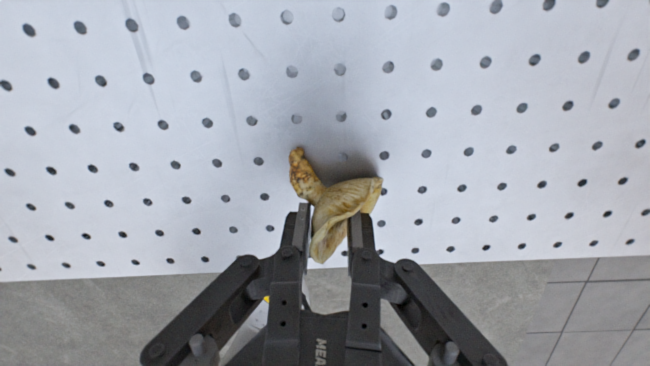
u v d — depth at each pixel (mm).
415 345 1476
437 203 222
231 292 142
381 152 215
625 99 188
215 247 239
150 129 194
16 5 161
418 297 140
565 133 198
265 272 157
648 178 214
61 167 206
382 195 219
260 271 157
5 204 219
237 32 168
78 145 198
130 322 1375
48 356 1485
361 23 167
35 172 207
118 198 217
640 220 231
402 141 199
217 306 136
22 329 1389
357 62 176
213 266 249
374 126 194
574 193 219
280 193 217
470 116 192
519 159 206
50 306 1321
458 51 174
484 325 1411
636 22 168
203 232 232
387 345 124
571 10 165
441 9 174
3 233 231
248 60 175
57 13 163
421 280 147
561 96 187
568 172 211
